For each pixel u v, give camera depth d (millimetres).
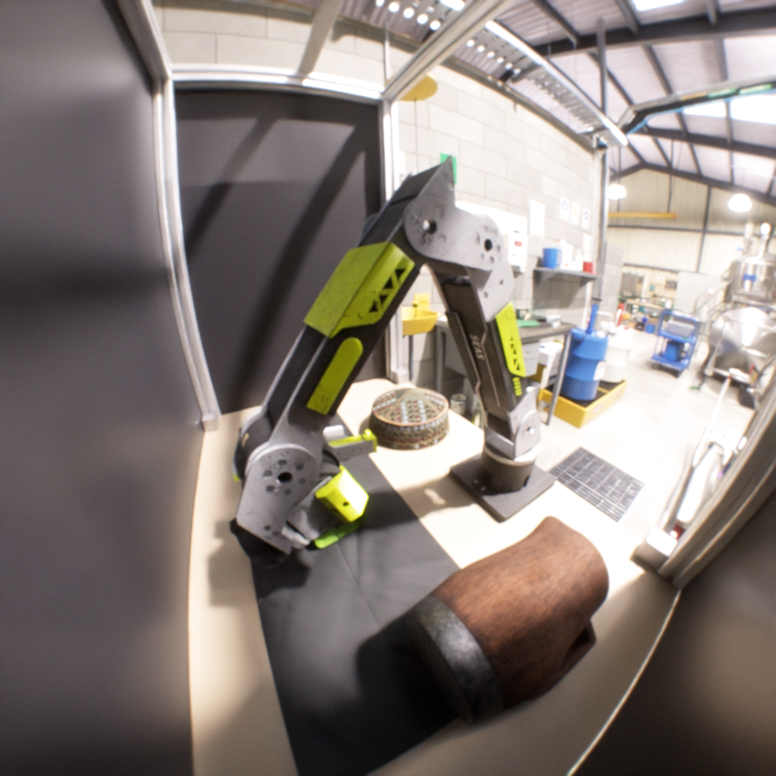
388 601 270
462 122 1379
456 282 270
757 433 150
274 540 200
